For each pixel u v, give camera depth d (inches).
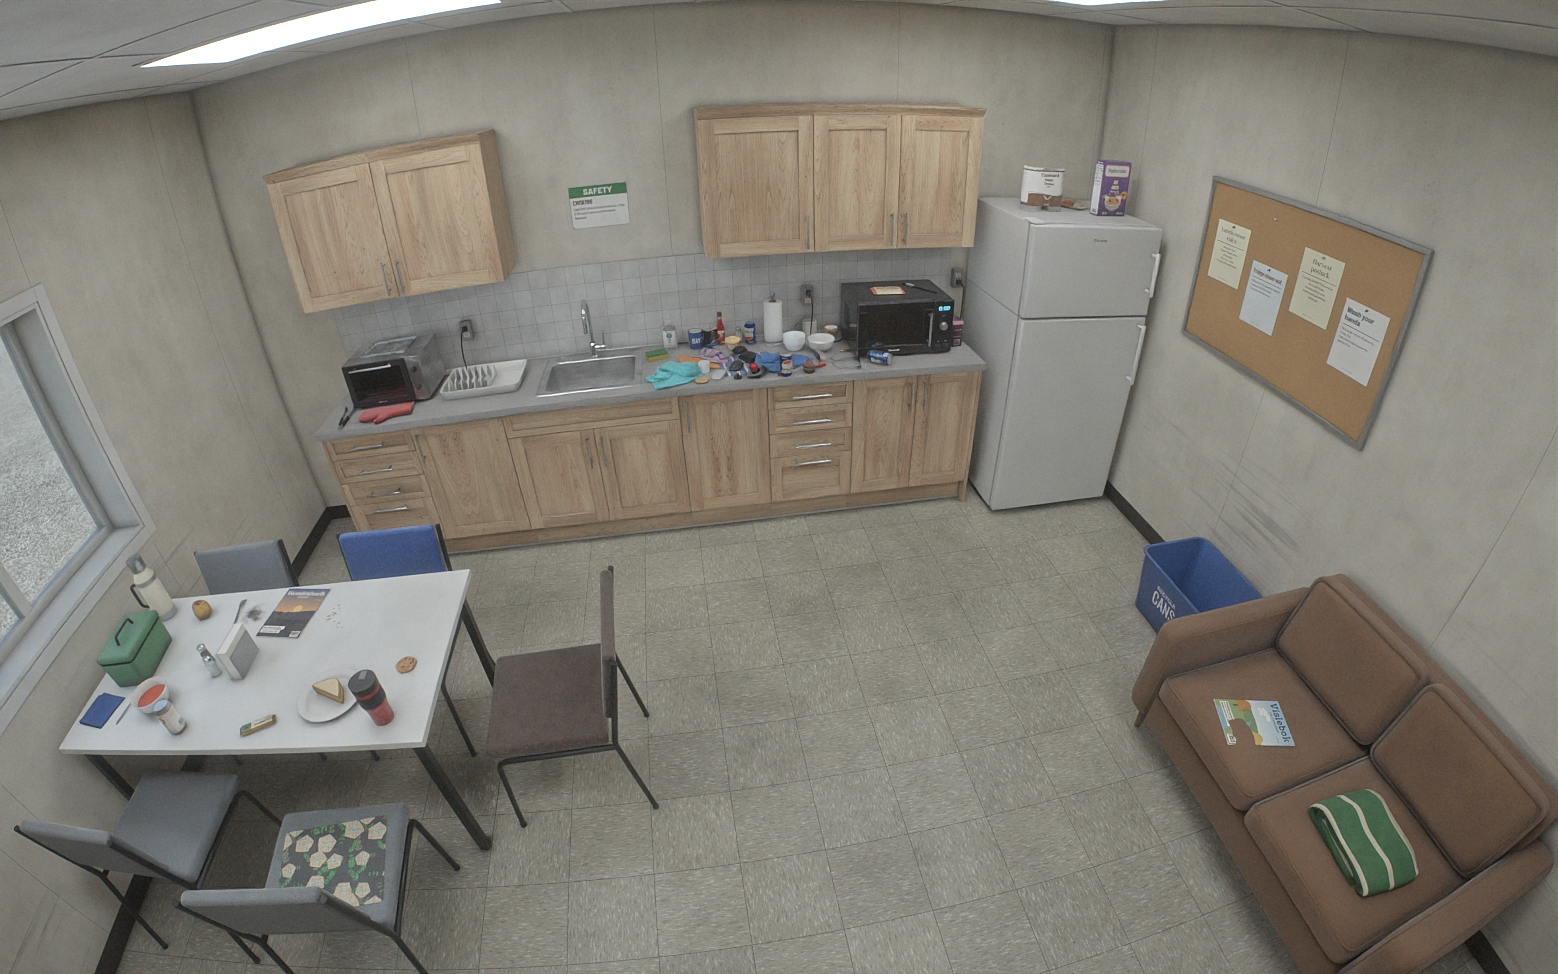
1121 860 84.11
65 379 72.89
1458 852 57.90
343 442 123.43
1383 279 76.31
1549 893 51.86
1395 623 78.47
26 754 58.36
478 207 113.77
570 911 80.65
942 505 157.51
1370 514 84.54
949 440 148.67
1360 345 82.42
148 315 91.89
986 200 135.88
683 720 108.30
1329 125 79.34
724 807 94.85
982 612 127.75
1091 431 144.92
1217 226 108.18
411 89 109.36
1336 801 68.01
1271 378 101.81
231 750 66.59
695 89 120.29
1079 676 113.22
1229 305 109.13
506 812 92.95
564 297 138.73
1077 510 154.65
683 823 92.57
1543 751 55.92
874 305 133.15
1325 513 93.54
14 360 67.61
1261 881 70.83
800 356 139.31
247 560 95.17
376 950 73.12
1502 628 62.97
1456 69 56.84
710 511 151.05
